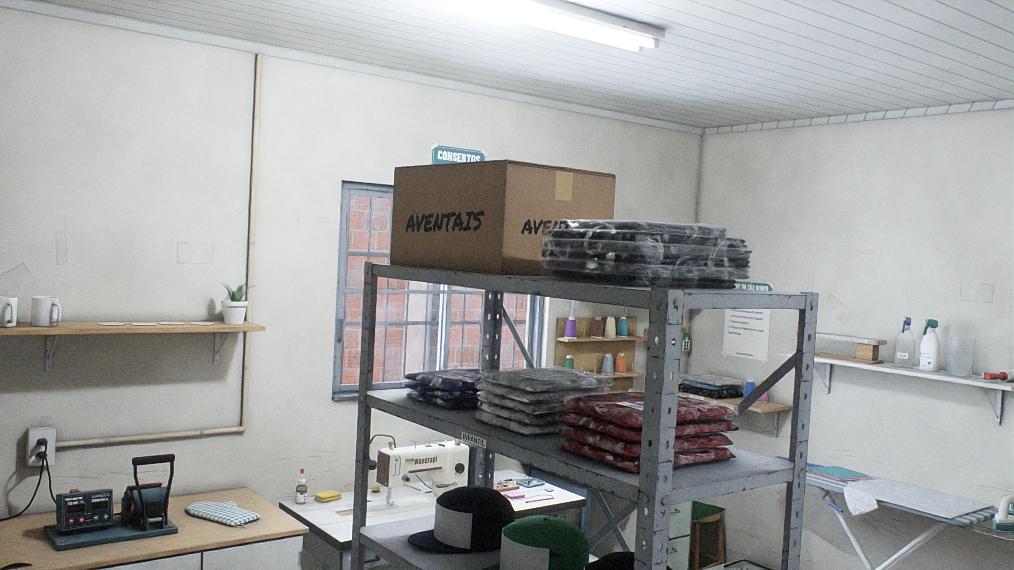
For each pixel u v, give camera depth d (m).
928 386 4.042
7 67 2.973
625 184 4.771
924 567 4.045
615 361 4.803
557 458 1.475
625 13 2.750
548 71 3.709
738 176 4.908
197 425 3.449
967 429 3.901
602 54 3.336
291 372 3.673
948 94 3.739
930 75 3.393
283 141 3.581
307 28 3.175
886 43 2.945
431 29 3.091
